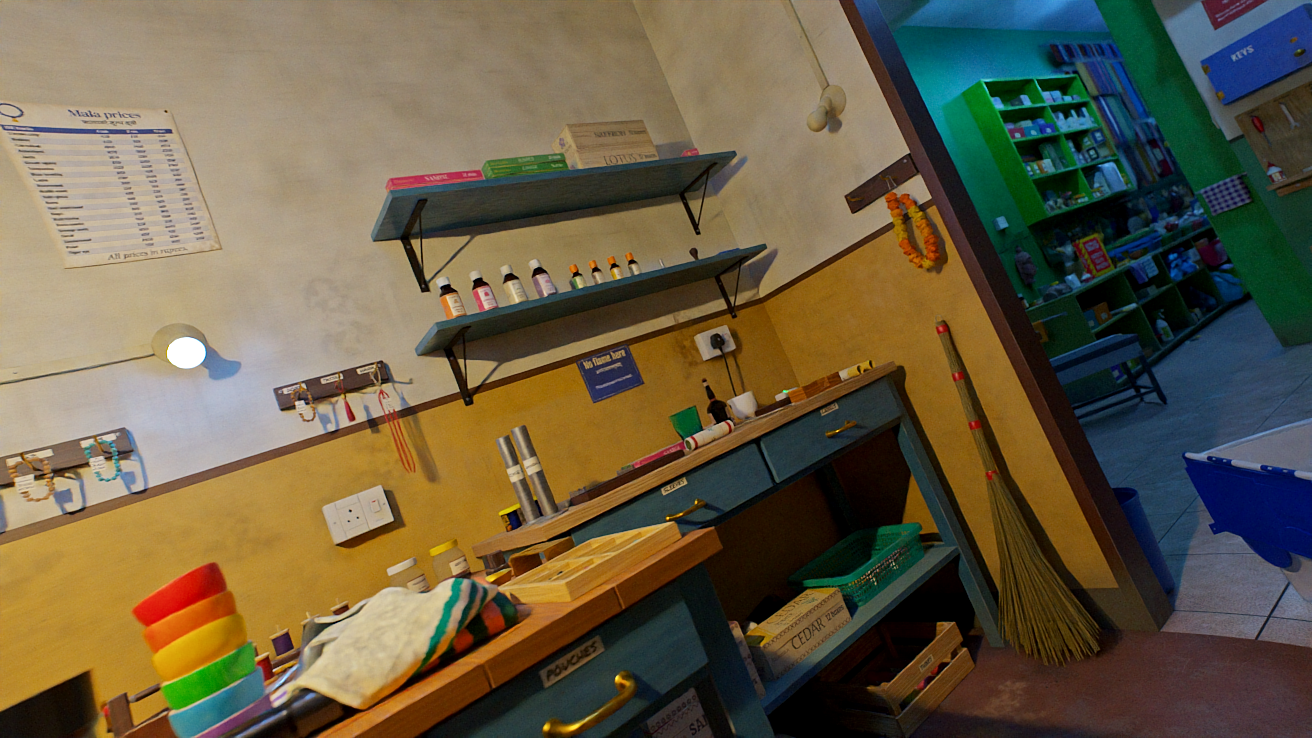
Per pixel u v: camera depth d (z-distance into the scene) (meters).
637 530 0.906
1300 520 1.521
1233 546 2.020
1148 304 5.652
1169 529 2.267
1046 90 6.585
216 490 1.454
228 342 1.551
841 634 1.708
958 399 1.995
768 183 2.327
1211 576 1.904
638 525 1.453
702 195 2.490
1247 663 1.543
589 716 0.647
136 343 1.463
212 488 1.451
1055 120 6.046
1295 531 1.543
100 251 1.481
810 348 2.368
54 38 1.581
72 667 1.284
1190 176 4.127
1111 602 1.811
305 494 1.537
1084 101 6.574
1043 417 1.816
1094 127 6.457
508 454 1.518
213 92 1.704
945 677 1.846
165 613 0.677
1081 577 1.854
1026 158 5.780
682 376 2.187
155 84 1.644
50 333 1.403
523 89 2.210
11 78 1.521
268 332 1.600
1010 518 1.814
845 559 2.306
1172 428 3.303
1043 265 5.459
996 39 6.362
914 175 1.924
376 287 1.763
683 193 2.428
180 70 1.682
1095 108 6.672
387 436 1.665
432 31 2.097
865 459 2.310
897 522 2.277
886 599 1.810
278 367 1.588
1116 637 1.784
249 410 1.531
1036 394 1.815
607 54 2.457
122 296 1.477
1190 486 2.544
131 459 1.399
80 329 1.425
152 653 1.331
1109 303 5.173
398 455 1.665
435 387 1.762
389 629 0.690
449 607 0.699
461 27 2.158
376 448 1.644
